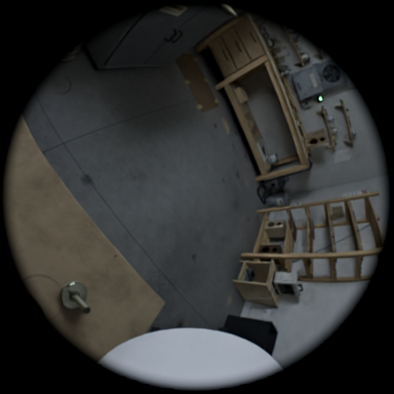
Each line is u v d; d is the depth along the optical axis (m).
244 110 2.678
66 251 0.241
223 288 1.759
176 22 0.953
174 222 1.416
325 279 1.713
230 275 1.901
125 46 0.952
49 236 0.227
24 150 0.215
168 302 1.222
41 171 0.232
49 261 0.220
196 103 2.021
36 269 0.204
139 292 0.318
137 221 1.164
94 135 1.033
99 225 0.970
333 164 2.806
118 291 0.288
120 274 0.298
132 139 1.250
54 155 0.842
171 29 1.014
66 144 0.897
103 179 1.037
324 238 2.216
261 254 2.002
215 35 2.076
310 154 2.904
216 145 2.195
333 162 2.788
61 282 0.226
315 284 1.775
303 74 2.162
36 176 0.226
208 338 0.052
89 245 0.269
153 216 1.270
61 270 0.230
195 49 2.300
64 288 0.216
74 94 0.960
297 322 1.541
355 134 2.295
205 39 2.237
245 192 2.616
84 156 0.968
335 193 2.816
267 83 2.630
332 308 1.452
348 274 1.635
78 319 0.229
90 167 0.986
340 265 1.780
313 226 2.337
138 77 1.391
